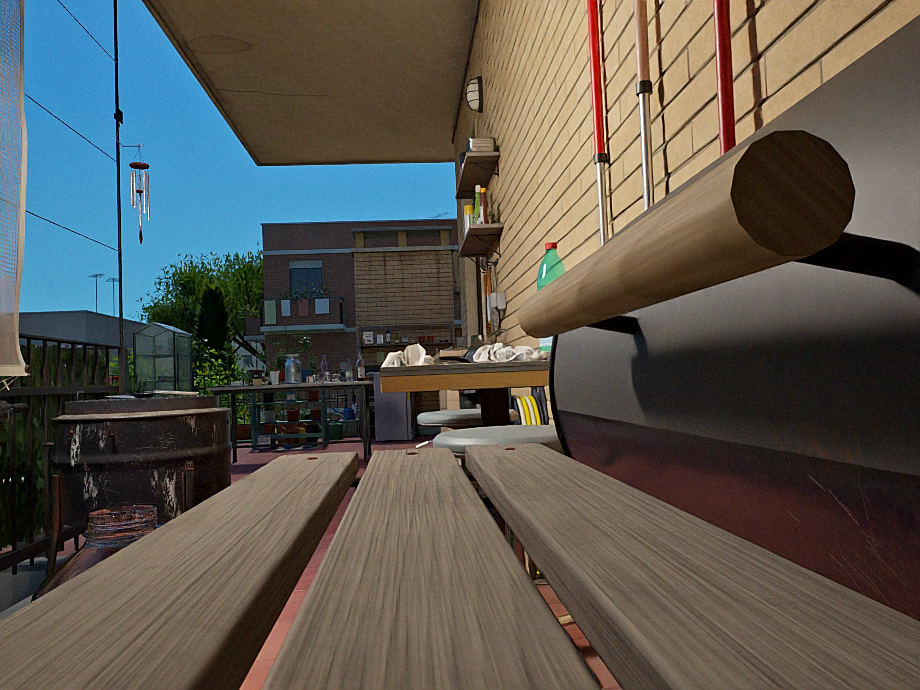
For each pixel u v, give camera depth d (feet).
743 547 0.722
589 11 5.777
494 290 13.353
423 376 5.341
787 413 0.783
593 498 1.042
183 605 0.605
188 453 7.949
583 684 0.419
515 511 1.032
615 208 5.617
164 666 0.473
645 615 0.533
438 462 1.580
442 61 16.950
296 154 23.313
